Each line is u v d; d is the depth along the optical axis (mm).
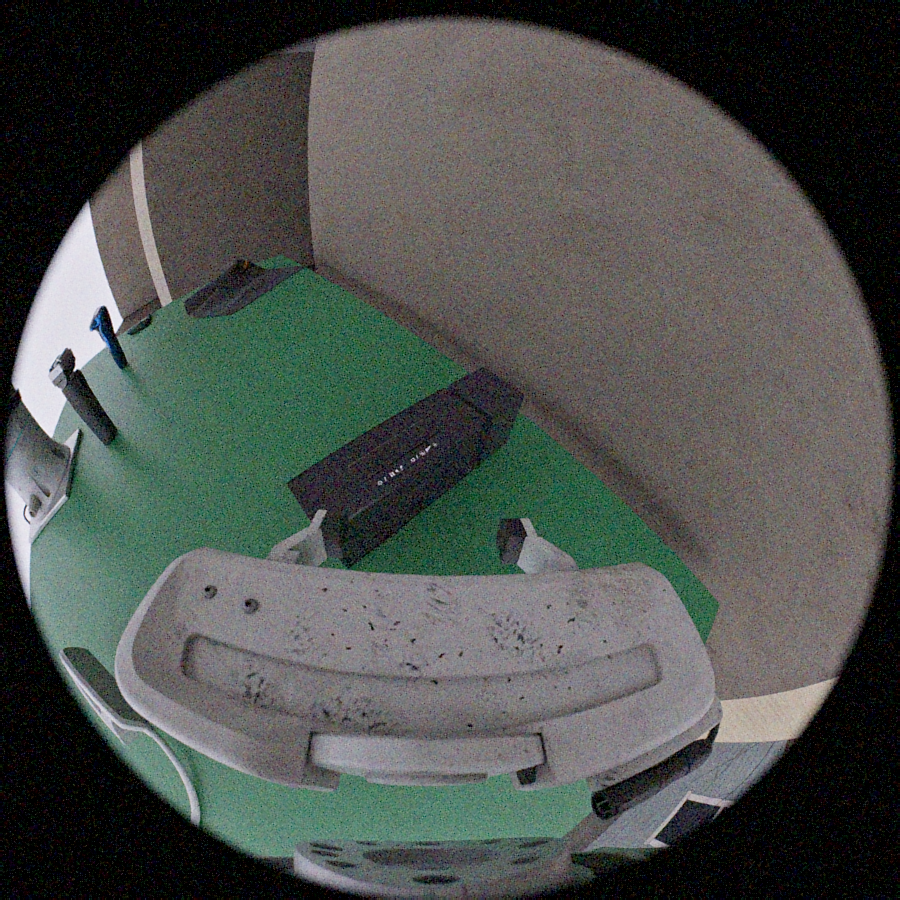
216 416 279
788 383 122
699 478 241
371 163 328
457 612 80
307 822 71
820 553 114
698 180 93
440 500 250
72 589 103
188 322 430
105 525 167
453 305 410
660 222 147
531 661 65
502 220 264
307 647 62
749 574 208
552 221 224
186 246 1401
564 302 276
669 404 239
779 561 167
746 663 217
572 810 91
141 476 215
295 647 61
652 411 259
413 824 87
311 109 290
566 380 332
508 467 279
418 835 80
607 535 244
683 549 290
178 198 977
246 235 1792
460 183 263
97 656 82
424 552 222
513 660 65
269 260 675
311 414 294
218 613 62
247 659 54
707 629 184
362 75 169
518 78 106
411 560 217
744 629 221
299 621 68
